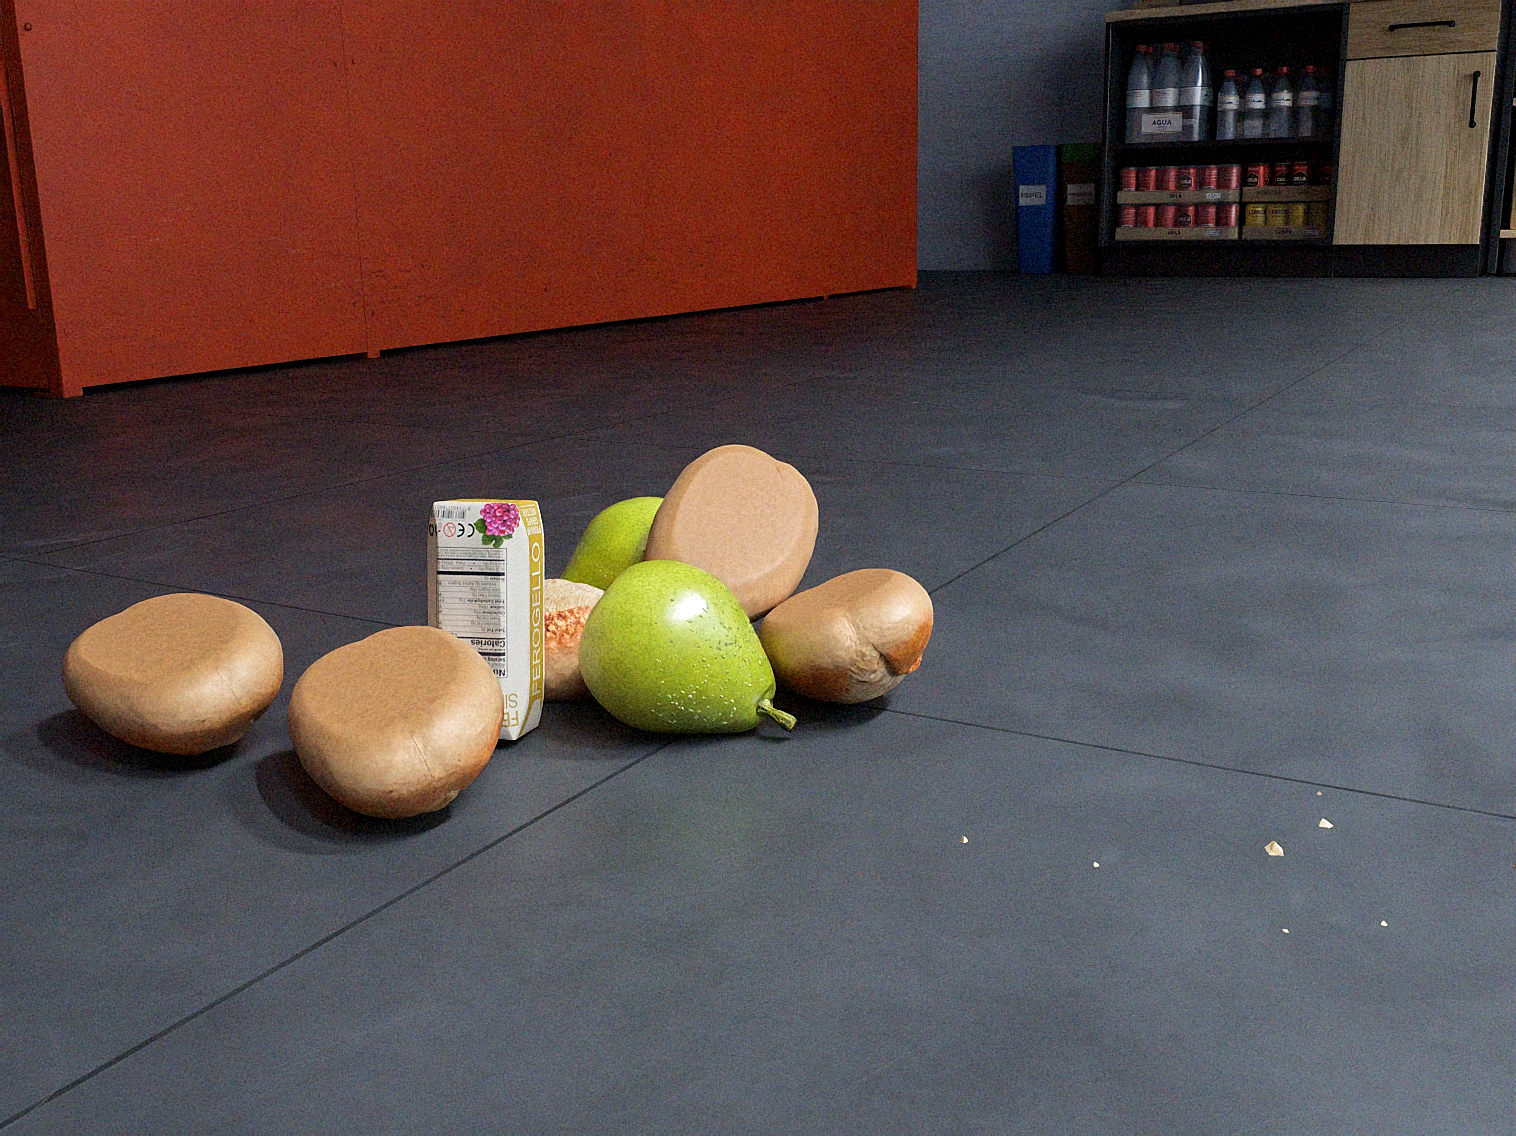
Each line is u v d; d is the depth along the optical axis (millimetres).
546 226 2745
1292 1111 357
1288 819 527
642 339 2654
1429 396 1672
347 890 486
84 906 478
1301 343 2341
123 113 1945
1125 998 410
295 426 1604
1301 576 872
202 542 1025
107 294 1953
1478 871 483
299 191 2221
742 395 1801
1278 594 833
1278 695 661
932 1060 382
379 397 1854
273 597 870
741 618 612
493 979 427
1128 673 697
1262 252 4538
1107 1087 369
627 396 1813
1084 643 746
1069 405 1652
